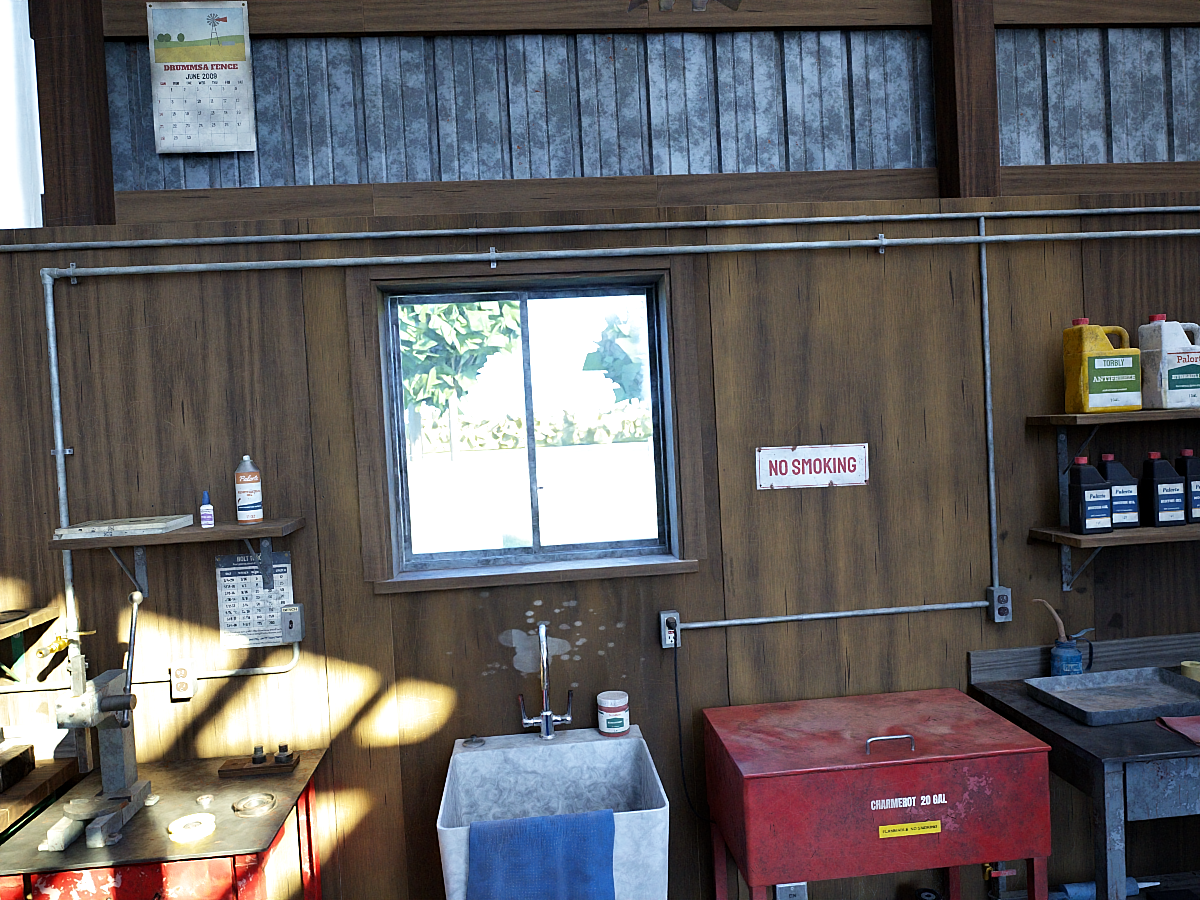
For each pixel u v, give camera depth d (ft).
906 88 9.554
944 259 8.993
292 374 8.442
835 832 7.110
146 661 8.389
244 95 8.809
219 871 6.689
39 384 8.237
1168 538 8.380
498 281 8.640
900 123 9.558
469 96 9.138
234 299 8.376
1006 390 9.089
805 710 8.439
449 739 8.667
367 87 9.043
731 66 9.381
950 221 8.989
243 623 8.444
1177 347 8.600
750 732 7.937
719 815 8.077
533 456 9.154
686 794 8.704
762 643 8.926
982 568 9.116
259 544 8.455
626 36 9.268
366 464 8.475
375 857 8.632
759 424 8.865
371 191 8.950
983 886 9.208
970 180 9.037
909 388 8.995
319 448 8.483
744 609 8.900
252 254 8.380
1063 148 9.741
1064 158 9.749
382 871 8.642
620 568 8.676
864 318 8.934
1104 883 7.255
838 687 9.010
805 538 8.938
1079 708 7.765
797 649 8.961
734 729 8.034
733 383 8.830
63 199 8.250
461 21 8.986
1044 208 9.076
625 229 8.647
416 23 8.946
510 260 8.548
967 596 9.109
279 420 8.442
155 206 8.765
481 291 9.036
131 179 8.859
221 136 8.800
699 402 8.753
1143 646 9.216
